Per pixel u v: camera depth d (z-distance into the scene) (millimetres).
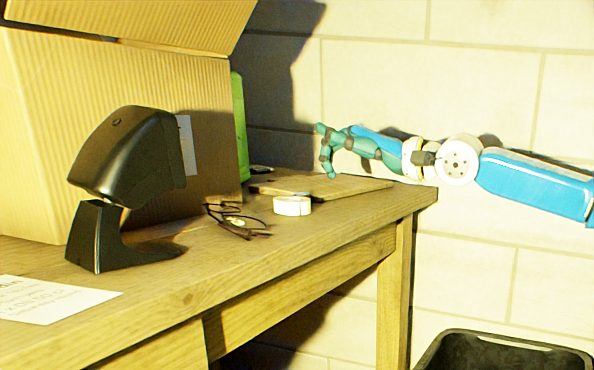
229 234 645
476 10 1024
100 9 519
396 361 1240
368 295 1351
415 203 1029
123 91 581
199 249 577
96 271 475
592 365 1253
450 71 1083
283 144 1252
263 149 1272
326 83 1165
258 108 1234
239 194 793
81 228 486
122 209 490
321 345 1460
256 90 1218
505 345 1235
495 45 1042
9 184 534
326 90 1171
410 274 1293
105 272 486
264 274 584
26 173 521
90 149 475
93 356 392
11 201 543
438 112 1122
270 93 1211
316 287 816
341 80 1153
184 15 603
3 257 502
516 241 1185
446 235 1230
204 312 580
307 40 1140
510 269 1215
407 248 1151
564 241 1154
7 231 563
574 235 1143
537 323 1249
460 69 1076
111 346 406
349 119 1183
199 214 725
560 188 767
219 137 731
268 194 902
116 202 480
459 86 1089
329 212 811
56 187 533
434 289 1291
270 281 692
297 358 1504
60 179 535
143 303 429
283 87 1197
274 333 1490
